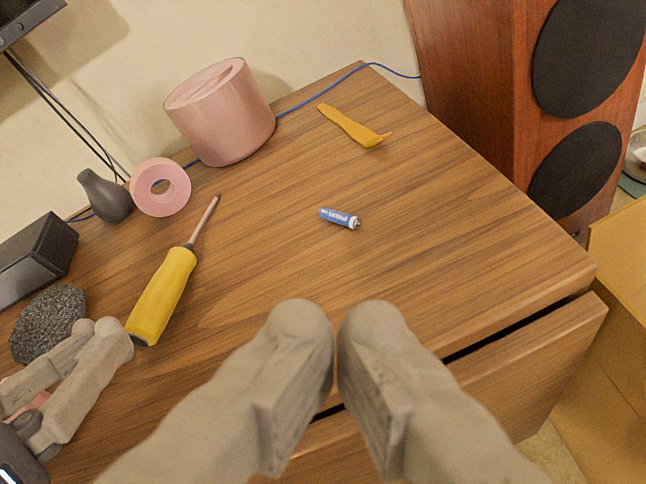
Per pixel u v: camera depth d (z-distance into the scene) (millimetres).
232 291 307
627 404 301
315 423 233
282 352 88
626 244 293
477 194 277
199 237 378
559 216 461
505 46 293
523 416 354
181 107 388
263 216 360
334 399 223
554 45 287
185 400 72
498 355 218
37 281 425
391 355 86
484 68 343
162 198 423
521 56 292
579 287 217
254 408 71
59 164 567
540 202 430
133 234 439
